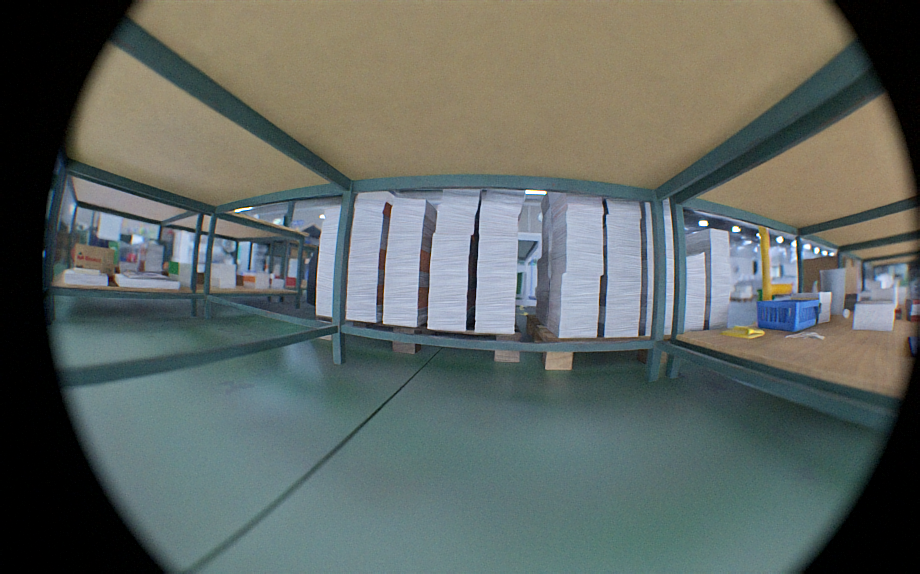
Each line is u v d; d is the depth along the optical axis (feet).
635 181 2.570
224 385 1.379
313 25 0.706
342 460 1.098
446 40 1.000
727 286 3.110
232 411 1.100
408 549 0.574
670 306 3.191
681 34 0.638
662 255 2.601
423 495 0.953
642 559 0.403
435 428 1.693
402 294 3.696
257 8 0.421
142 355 0.864
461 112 1.698
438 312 3.621
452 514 0.835
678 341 2.484
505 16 0.828
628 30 0.757
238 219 4.276
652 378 2.502
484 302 3.580
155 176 1.365
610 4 0.634
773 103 0.670
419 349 3.969
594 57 1.018
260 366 2.079
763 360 1.119
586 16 0.748
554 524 0.752
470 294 4.449
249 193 2.966
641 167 2.215
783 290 3.148
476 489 1.042
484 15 0.828
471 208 3.717
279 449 0.974
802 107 0.428
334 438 1.301
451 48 1.062
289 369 2.257
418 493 0.963
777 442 0.639
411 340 2.769
